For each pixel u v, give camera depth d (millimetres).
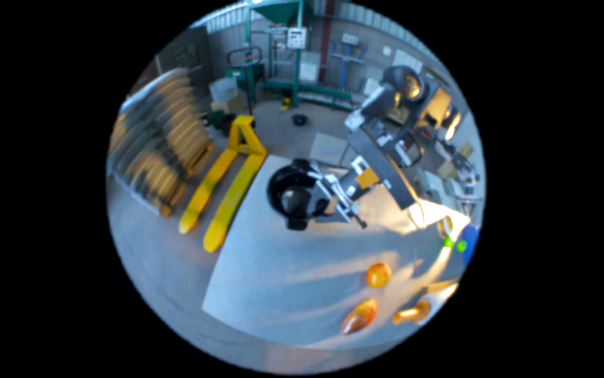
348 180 229
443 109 211
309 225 349
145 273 630
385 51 1416
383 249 309
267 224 345
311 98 2334
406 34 842
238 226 336
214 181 1291
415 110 278
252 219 350
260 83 2976
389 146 137
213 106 2050
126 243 707
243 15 1310
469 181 254
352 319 182
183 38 1001
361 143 150
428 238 312
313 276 277
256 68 2098
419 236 321
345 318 197
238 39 1840
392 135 199
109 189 1051
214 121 1770
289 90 2969
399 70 195
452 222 269
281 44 1596
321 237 332
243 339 547
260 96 2708
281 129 1935
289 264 292
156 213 1080
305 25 1456
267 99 2573
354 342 156
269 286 258
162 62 1010
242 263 284
